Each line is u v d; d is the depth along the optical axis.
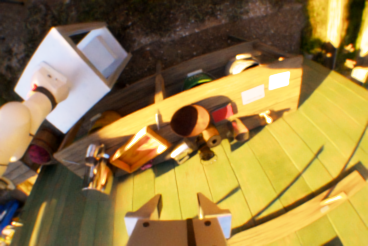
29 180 2.063
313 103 0.804
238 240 0.470
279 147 0.703
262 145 0.751
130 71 1.304
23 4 0.620
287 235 0.427
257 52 0.945
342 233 0.331
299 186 0.535
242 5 1.030
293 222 0.435
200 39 1.218
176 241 0.095
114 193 0.845
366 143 0.486
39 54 0.434
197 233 0.104
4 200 2.378
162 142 0.735
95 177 0.673
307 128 0.707
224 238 0.095
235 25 1.160
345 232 0.327
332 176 0.489
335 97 0.759
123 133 0.709
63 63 0.497
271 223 0.468
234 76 0.610
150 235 0.101
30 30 0.778
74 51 0.481
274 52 0.715
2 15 0.597
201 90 0.632
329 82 0.873
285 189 0.554
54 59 0.472
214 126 0.755
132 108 1.089
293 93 0.720
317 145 0.618
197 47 1.265
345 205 0.387
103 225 0.701
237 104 0.712
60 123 0.682
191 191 0.710
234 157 0.763
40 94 0.423
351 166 0.468
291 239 0.411
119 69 0.838
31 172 1.307
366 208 0.333
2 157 0.235
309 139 0.660
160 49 1.224
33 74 0.434
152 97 1.062
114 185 0.891
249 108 0.741
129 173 0.924
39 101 0.407
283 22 1.150
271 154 0.695
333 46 0.970
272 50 0.724
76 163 0.782
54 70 0.495
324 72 0.969
